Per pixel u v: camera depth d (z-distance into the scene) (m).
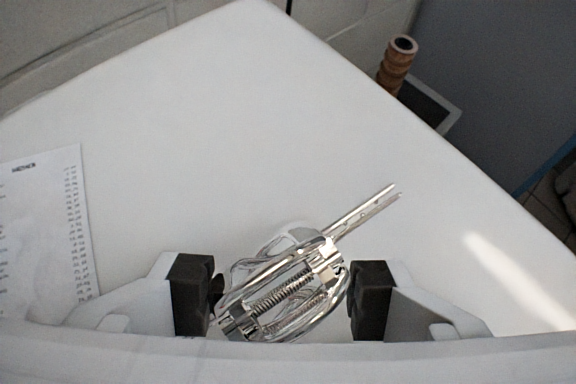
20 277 0.185
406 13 0.889
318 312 0.086
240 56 0.294
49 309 0.180
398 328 0.098
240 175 0.241
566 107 0.776
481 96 0.926
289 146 0.258
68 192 0.215
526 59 0.785
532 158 0.913
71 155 0.228
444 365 0.059
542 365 0.059
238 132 0.257
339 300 0.089
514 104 0.870
